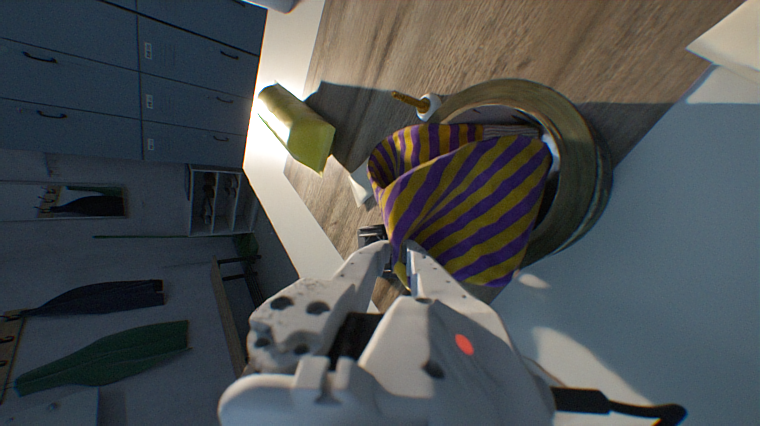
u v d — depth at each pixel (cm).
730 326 12.4
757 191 11.7
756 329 11.9
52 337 186.5
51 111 150.2
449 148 17.5
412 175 12.6
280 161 50.9
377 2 29.2
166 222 268.2
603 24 15.3
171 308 233.0
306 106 36.0
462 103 16.3
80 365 174.2
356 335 6.9
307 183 43.0
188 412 181.7
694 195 13.1
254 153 62.1
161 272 256.6
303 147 32.9
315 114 33.9
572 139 12.3
